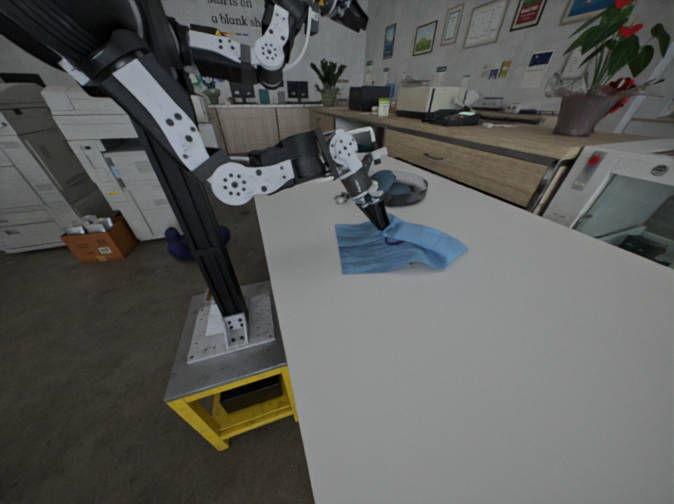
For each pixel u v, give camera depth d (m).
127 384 1.002
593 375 0.297
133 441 0.838
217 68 0.459
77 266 1.684
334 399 0.271
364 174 0.439
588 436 0.243
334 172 0.415
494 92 3.798
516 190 0.939
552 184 0.852
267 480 0.756
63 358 1.099
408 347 0.328
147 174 1.685
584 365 0.308
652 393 0.279
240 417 0.779
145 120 0.247
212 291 0.585
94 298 1.422
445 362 0.310
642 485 0.213
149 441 0.838
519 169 0.913
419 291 0.423
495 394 0.277
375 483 0.213
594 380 0.292
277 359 0.624
